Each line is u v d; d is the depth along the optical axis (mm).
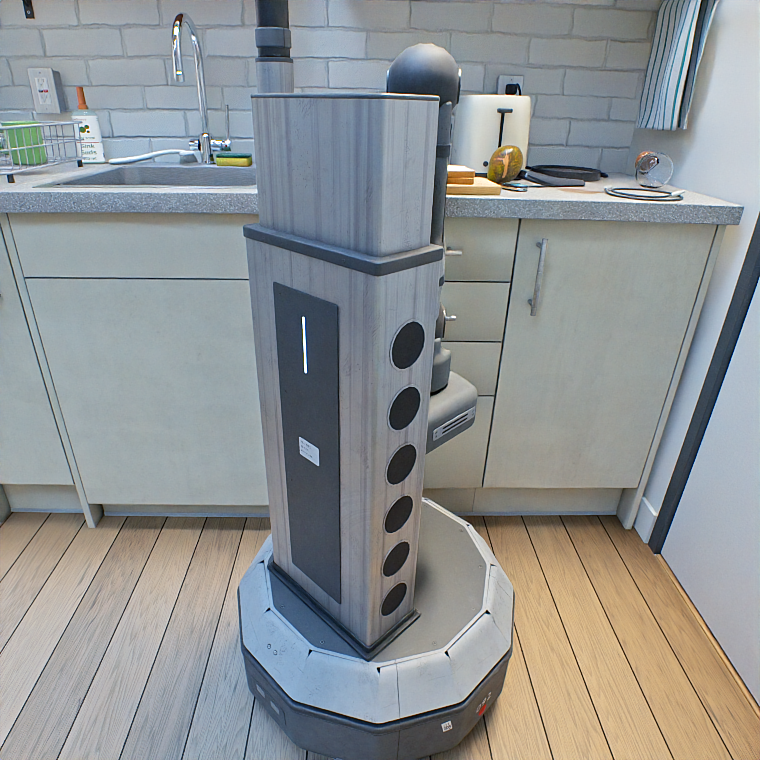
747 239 1102
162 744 985
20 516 1523
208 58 1467
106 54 1455
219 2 1407
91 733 997
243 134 1560
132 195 1046
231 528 1507
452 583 1026
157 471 1392
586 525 1546
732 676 1124
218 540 1464
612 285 1194
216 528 1505
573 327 1239
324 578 905
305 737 916
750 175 1091
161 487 1416
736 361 1150
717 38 1187
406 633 925
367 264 592
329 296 660
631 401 1334
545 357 1273
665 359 1282
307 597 976
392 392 682
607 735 1016
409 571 888
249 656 961
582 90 1522
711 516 1227
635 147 1565
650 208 1078
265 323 785
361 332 639
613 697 1085
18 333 1217
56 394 1295
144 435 1340
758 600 1070
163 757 965
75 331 1208
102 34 1433
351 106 559
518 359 1274
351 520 789
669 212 1082
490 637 956
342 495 784
